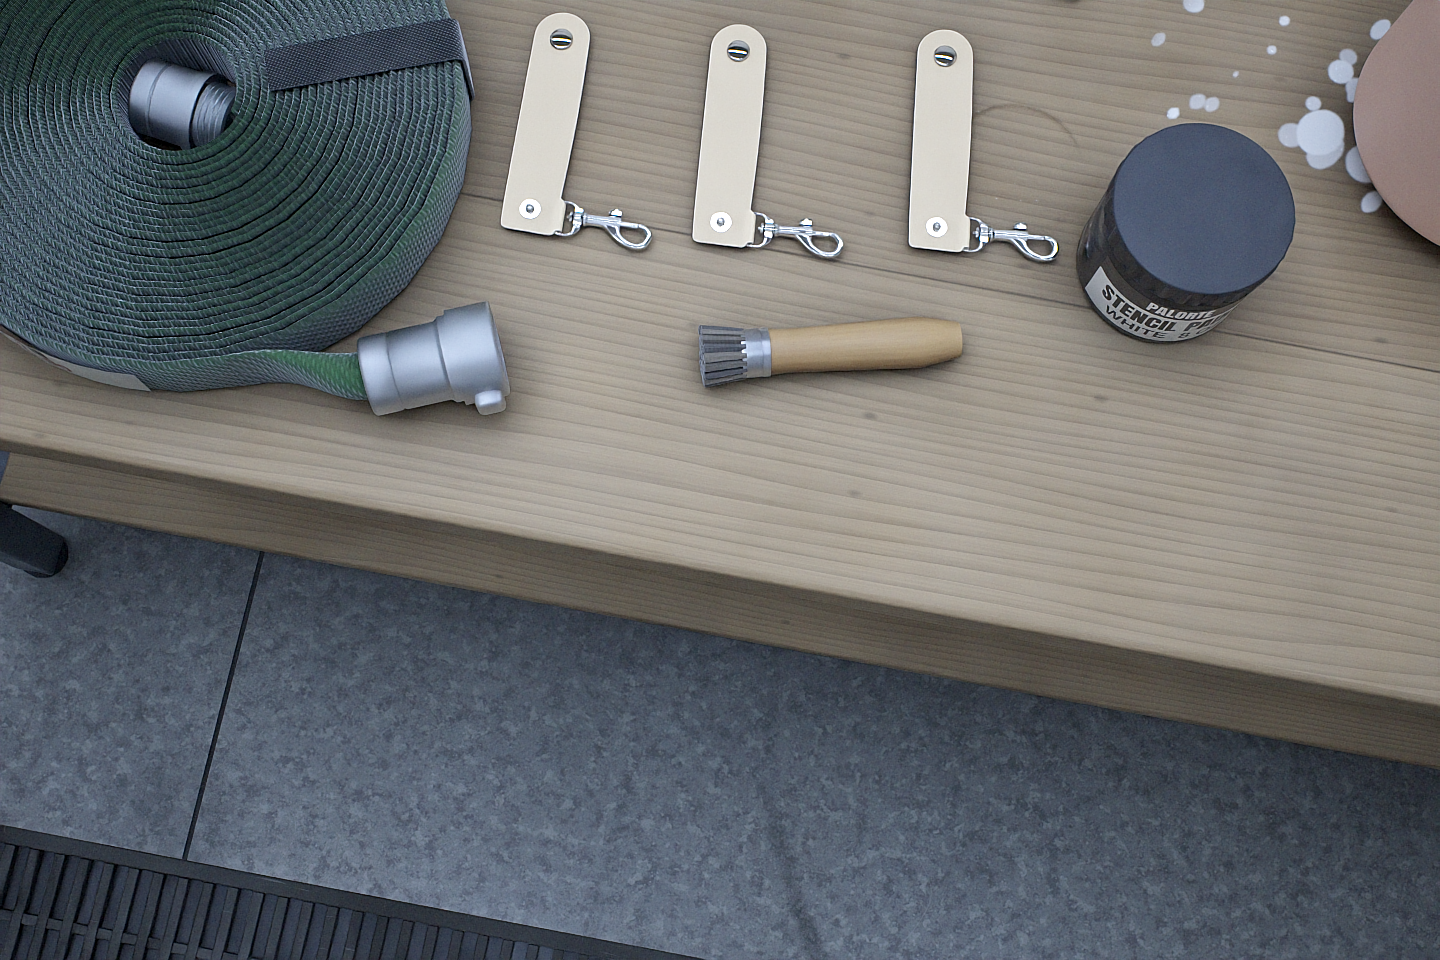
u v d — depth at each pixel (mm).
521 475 799
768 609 1413
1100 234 782
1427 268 838
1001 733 1572
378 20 803
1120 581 794
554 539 792
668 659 1580
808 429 808
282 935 1520
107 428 798
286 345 778
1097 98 855
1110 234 765
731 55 846
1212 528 802
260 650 1571
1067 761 1568
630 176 837
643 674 1576
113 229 774
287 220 778
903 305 825
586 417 806
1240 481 808
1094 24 865
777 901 1529
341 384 770
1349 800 1566
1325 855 1553
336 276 774
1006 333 823
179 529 1415
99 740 1547
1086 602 791
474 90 846
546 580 1413
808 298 824
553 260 825
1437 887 1549
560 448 802
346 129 789
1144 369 820
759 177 839
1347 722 1403
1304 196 845
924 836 1547
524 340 815
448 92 794
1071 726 1576
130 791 1537
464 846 1533
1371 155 815
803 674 1580
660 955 1515
